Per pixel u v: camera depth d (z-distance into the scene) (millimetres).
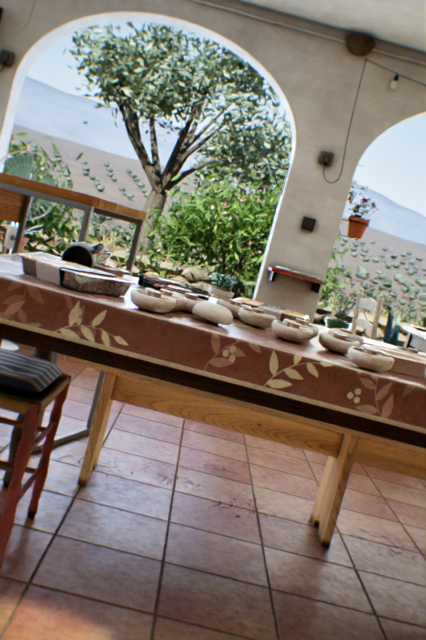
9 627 1710
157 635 1842
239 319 2113
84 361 2641
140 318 1570
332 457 2914
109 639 1769
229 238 9378
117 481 2842
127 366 1659
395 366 1806
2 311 1579
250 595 2190
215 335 1573
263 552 2538
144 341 1587
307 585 2364
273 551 2565
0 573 1938
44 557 2088
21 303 1575
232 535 2611
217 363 1594
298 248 4906
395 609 2360
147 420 3848
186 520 2636
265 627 2024
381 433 1678
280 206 4876
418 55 4771
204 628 1934
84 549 2201
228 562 2379
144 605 1970
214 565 2329
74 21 4759
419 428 1610
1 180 2896
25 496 2472
